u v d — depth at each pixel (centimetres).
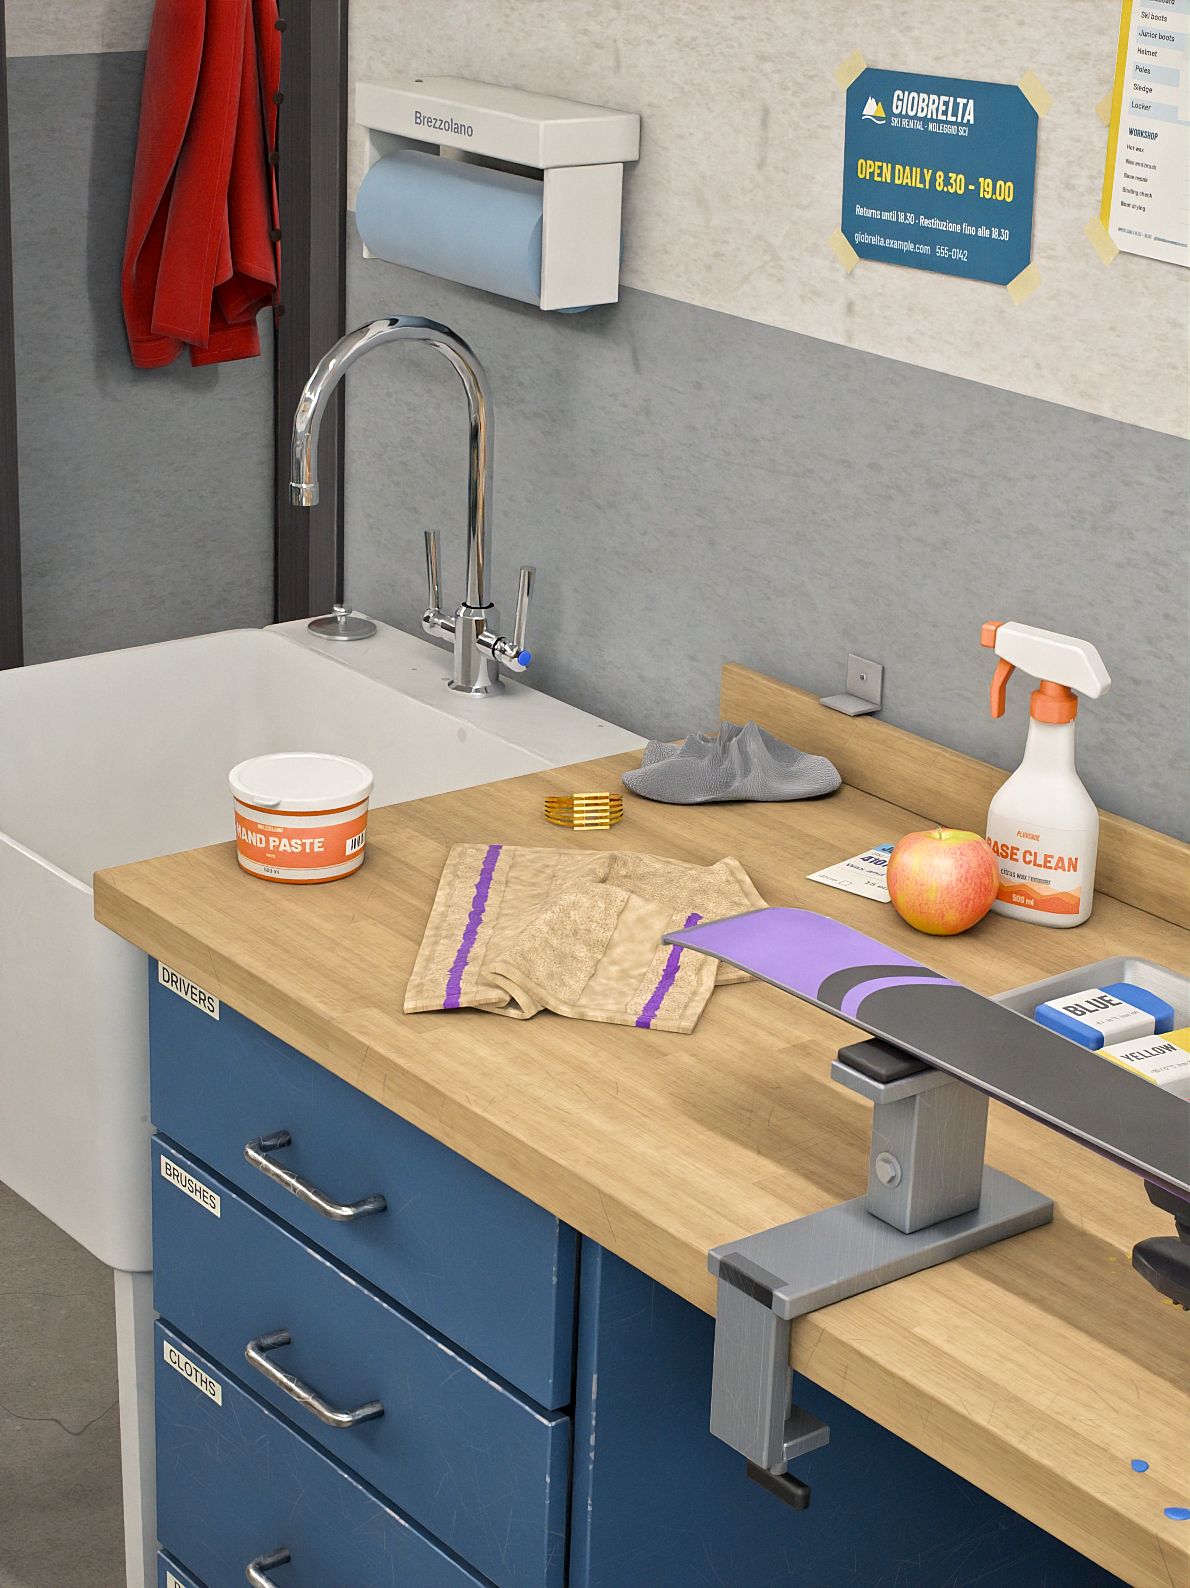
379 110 277.4
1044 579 238.1
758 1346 175.0
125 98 418.5
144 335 423.7
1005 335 236.6
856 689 256.9
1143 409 227.0
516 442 288.9
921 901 223.3
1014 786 227.5
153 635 446.2
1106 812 234.7
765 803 251.5
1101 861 234.7
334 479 312.8
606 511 280.0
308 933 222.7
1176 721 230.0
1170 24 218.0
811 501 257.7
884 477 250.1
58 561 433.0
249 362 442.8
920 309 243.4
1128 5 220.7
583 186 263.9
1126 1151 163.2
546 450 285.4
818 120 248.6
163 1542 249.2
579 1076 201.7
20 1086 258.2
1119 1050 201.6
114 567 438.9
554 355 281.8
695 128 260.7
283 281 440.8
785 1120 196.7
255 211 415.0
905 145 241.0
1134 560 230.3
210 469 444.0
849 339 250.5
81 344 425.3
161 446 437.8
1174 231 221.2
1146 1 219.3
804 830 246.0
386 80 280.4
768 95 252.8
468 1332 206.5
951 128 236.7
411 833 242.3
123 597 441.2
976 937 226.3
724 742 253.6
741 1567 213.4
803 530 259.2
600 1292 196.9
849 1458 217.2
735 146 257.1
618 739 277.6
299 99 433.7
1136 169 222.9
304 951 219.5
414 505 304.2
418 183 276.5
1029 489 237.6
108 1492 316.1
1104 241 226.5
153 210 412.8
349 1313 218.6
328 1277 220.1
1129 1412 164.9
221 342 428.2
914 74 238.8
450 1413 210.3
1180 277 221.9
